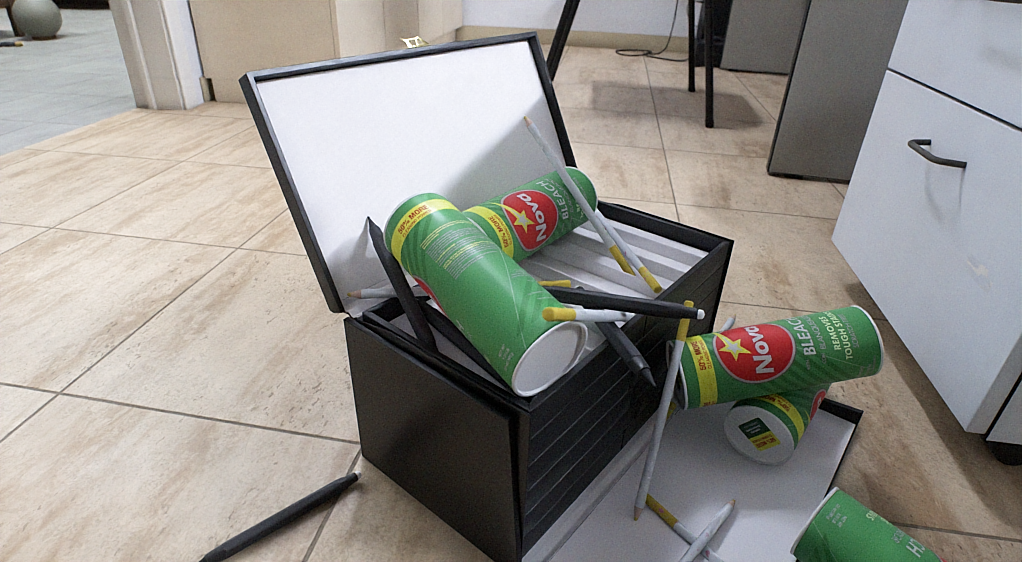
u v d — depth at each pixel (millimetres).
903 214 685
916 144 623
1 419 595
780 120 1249
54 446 567
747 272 916
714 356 522
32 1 2722
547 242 576
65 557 465
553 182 590
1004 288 503
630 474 548
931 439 608
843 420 617
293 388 653
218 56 1703
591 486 538
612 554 474
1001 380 502
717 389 520
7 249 919
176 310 781
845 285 889
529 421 387
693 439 589
